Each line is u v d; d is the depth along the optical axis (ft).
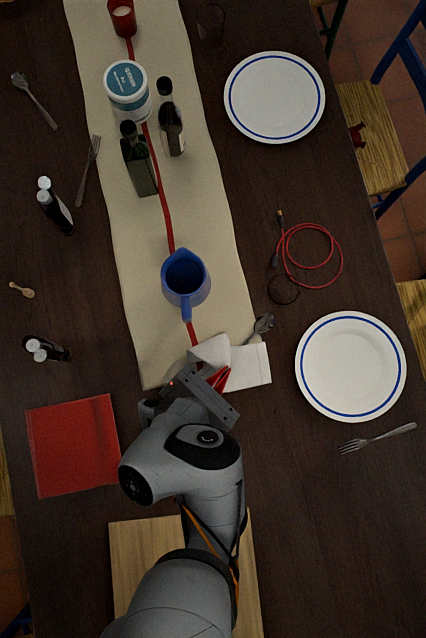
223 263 3.771
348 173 3.886
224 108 3.980
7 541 5.787
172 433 2.301
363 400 3.567
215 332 3.687
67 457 3.473
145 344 3.674
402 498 3.493
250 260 3.777
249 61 3.982
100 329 3.697
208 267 3.768
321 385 3.593
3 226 3.830
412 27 4.321
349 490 3.504
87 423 3.510
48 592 3.406
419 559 3.428
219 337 3.599
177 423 2.434
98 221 3.833
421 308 4.709
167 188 3.872
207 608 1.480
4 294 3.743
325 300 3.724
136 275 3.759
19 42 4.084
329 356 3.640
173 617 1.422
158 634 1.379
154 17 4.114
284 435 3.567
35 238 3.813
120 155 3.917
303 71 3.970
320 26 6.849
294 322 3.698
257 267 3.768
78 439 3.492
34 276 3.765
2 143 3.941
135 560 3.400
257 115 3.951
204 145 3.927
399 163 4.946
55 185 3.882
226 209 3.840
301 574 3.416
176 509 3.489
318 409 3.534
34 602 3.396
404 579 3.408
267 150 3.920
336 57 6.771
